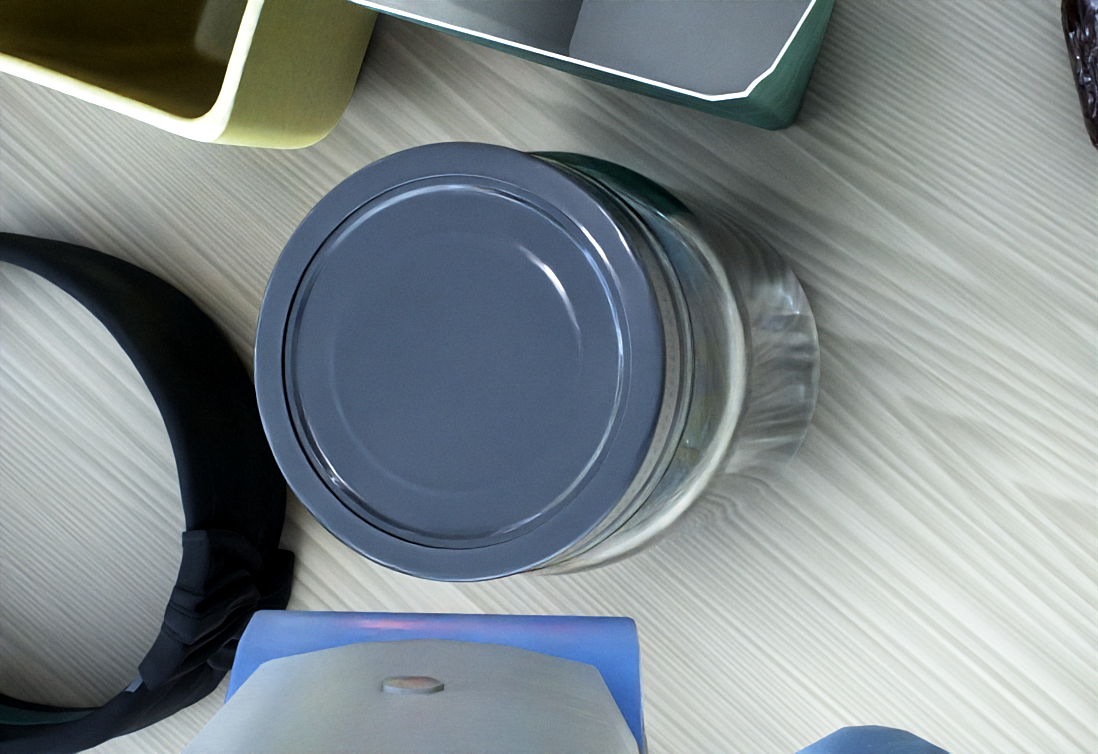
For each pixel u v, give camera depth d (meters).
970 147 0.382
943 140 0.384
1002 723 0.381
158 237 0.450
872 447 0.390
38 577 0.463
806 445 0.395
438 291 0.267
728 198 0.400
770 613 0.398
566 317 0.261
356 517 0.271
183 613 0.394
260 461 0.424
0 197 0.467
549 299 0.261
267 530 0.429
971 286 0.382
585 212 0.258
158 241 0.450
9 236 0.434
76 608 0.459
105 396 0.456
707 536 0.402
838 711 0.392
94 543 0.457
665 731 0.406
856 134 0.390
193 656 0.403
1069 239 0.375
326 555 0.435
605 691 0.063
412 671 0.059
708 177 0.402
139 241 0.452
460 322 0.266
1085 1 0.352
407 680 0.056
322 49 0.377
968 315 0.382
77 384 0.459
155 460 0.451
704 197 0.402
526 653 0.065
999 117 0.380
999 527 0.381
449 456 0.267
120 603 0.455
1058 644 0.377
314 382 0.275
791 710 0.396
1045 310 0.377
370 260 0.271
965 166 0.382
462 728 0.051
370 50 0.430
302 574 0.437
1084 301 0.374
